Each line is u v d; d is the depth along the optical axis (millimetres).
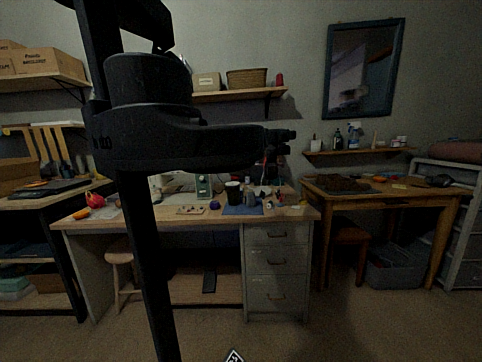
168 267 1448
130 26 293
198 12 1105
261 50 1146
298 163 1327
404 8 1062
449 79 1150
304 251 843
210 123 1275
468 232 976
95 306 1021
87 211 883
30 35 1171
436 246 1036
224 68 1180
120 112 145
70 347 916
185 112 155
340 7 1072
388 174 1229
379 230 1445
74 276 1233
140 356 859
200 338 920
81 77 1172
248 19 1105
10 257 952
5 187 987
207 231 1505
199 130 144
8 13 1143
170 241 1544
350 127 1186
